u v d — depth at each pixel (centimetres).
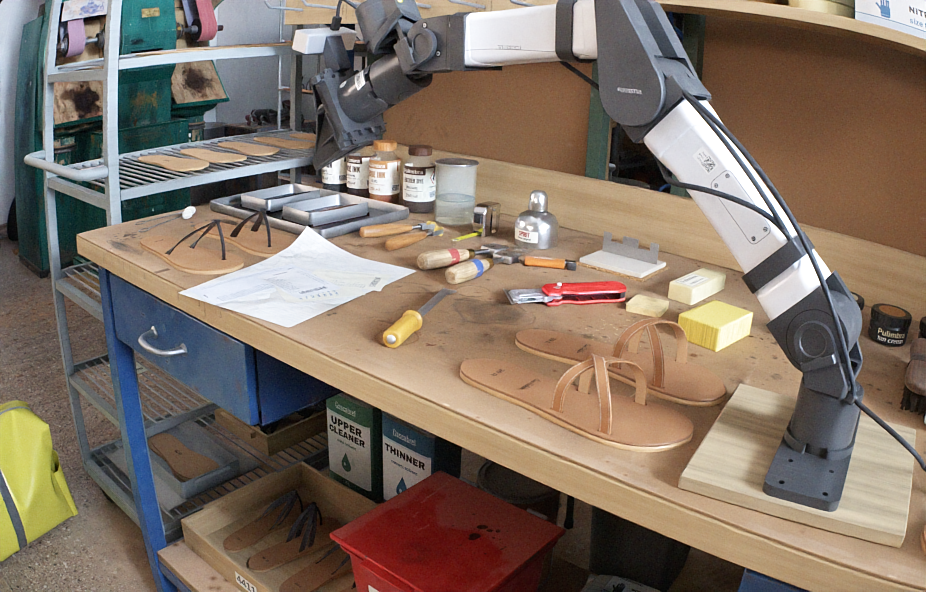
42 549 168.7
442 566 109.5
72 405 179.4
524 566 111.1
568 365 85.0
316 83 87.3
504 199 149.7
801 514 56.5
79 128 337.9
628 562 173.2
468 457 235.8
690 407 76.4
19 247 395.9
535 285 110.5
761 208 60.2
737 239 63.4
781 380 83.1
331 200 146.2
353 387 83.1
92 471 182.5
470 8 117.0
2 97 414.4
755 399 75.0
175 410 250.8
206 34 373.0
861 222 114.6
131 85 343.6
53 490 173.8
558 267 118.0
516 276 114.0
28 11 404.6
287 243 122.5
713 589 177.7
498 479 148.2
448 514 122.1
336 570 149.0
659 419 72.1
